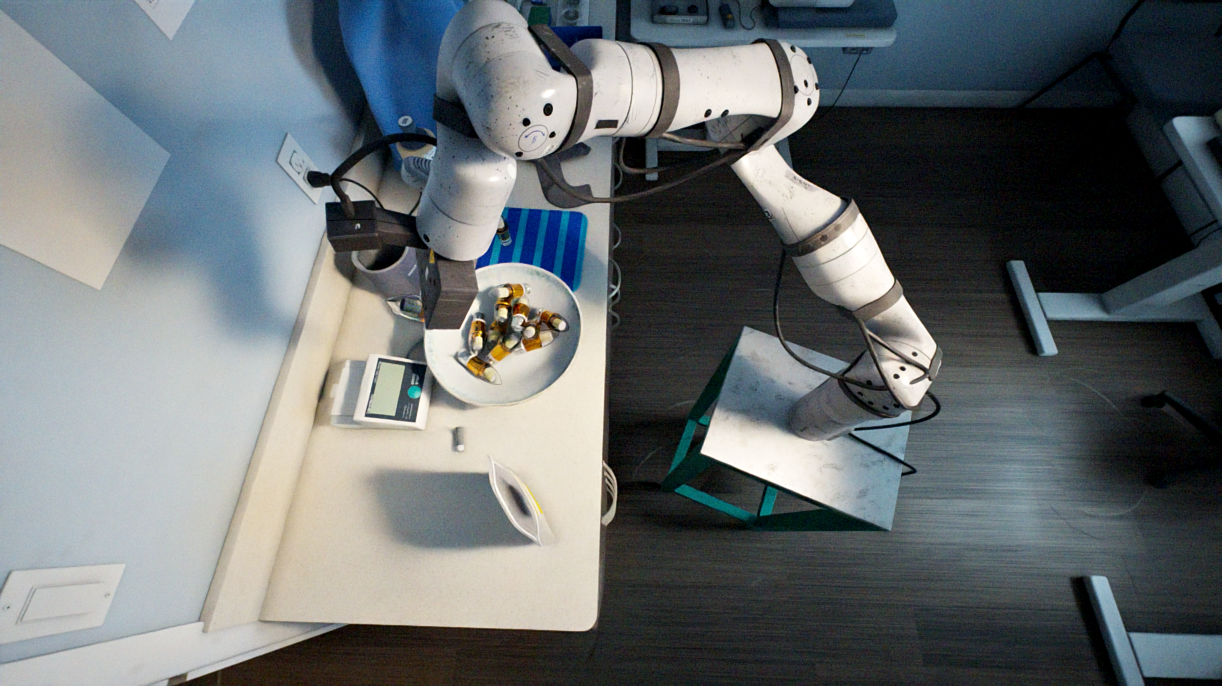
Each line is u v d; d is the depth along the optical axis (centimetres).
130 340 56.0
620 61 33.8
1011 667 145.7
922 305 195.9
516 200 107.2
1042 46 211.3
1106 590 149.7
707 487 168.1
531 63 28.8
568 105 31.0
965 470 169.3
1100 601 148.5
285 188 81.5
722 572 157.2
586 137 36.1
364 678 146.7
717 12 161.0
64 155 48.9
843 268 53.6
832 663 146.7
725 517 164.1
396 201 107.5
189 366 63.8
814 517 107.4
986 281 200.1
